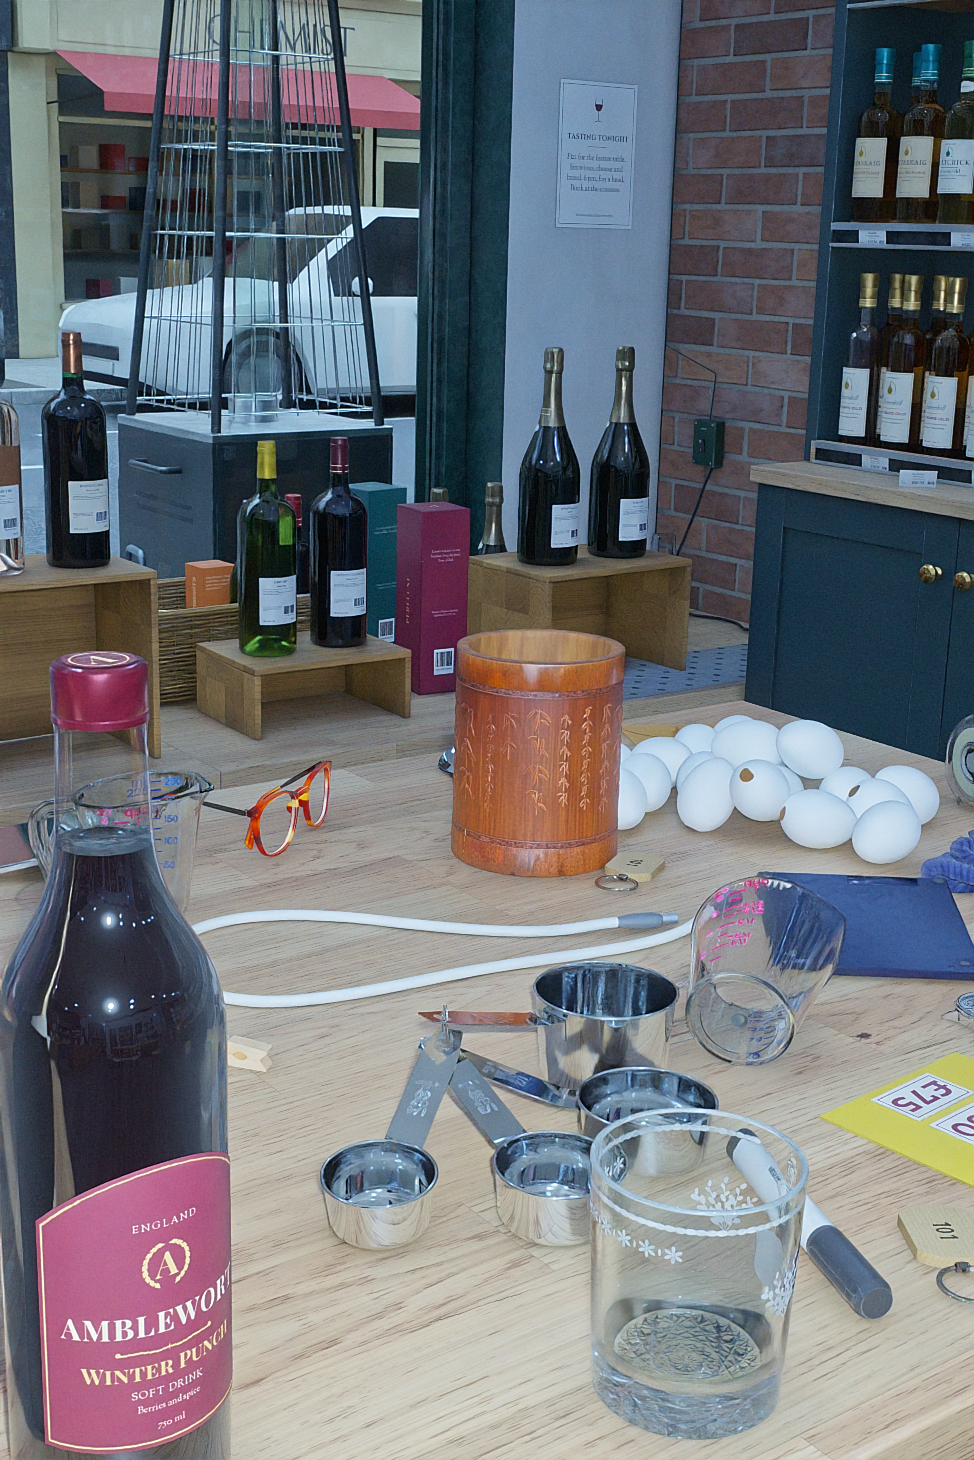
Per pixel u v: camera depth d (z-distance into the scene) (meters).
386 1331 0.747
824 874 1.220
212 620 3.226
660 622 3.595
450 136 3.851
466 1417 0.695
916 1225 0.827
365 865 1.291
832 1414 0.702
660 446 4.547
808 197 3.747
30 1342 0.606
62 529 2.801
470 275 3.958
